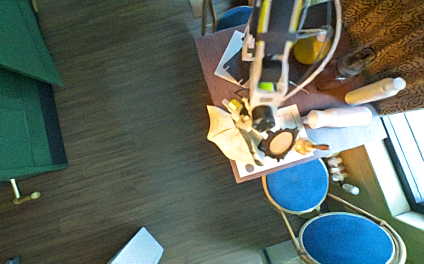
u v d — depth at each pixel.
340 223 0.736
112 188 1.390
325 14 0.747
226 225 1.360
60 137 1.418
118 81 1.481
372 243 0.612
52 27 1.532
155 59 1.501
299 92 0.712
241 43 0.722
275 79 0.378
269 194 0.941
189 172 1.402
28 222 1.364
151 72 1.489
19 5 1.336
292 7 0.316
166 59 1.500
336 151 0.687
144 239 1.266
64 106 1.459
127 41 1.518
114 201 1.380
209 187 1.390
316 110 0.649
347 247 0.627
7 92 1.137
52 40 1.520
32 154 1.172
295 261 1.129
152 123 1.443
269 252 1.268
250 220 1.363
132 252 1.106
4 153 1.026
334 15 0.746
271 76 0.372
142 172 1.402
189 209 1.373
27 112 1.218
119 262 0.991
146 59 1.501
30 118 1.226
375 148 0.854
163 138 1.430
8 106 1.113
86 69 1.492
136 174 1.401
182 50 1.509
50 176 1.400
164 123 1.443
